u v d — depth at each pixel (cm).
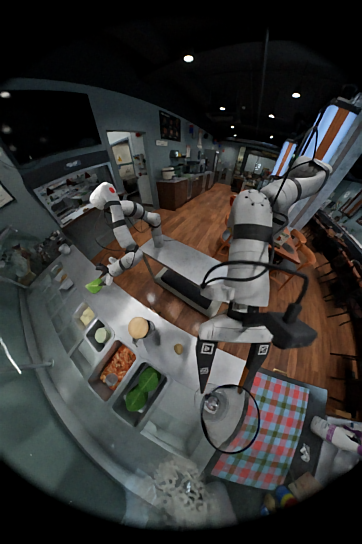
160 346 42.2
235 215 14.5
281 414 19.2
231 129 294.4
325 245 197.4
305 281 5.4
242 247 14.0
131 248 47.1
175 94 101.0
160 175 240.0
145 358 38.8
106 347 39.6
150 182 234.5
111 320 47.8
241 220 13.8
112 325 46.4
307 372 70.5
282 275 164.5
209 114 137.5
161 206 304.5
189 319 128.2
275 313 7.6
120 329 45.6
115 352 44.9
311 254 96.0
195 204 330.5
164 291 150.6
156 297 145.2
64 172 77.5
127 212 47.3
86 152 86.5
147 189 271.5
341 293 111.9
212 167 382.7
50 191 86.1
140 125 114.5
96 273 64.9
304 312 120.1
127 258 42.6
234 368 35.4
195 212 291.9
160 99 95.1
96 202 31.3
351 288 90.4
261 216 12.5
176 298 144.6
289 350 93.0
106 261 184.2
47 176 63.5
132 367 35.7
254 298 11.7
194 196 371.6
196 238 218.5
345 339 77.1
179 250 92.2
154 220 68.8
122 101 65.4
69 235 130.3
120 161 299.1
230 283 14.6
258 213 12.6
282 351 94.2
